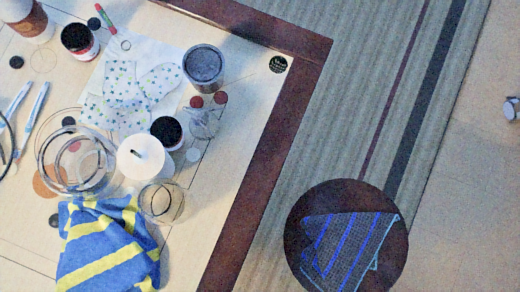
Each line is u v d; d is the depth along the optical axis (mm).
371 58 1867
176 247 1092
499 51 1882
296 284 1717
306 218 1296
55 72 1162
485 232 1760
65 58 1168
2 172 1119
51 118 1142
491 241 1754
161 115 1144
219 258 1069
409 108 1833
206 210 1107
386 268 1301
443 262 1740
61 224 1087
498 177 1795
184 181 1118
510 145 1817
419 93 1844
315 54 1153
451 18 1898
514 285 1728
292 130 1121
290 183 1780
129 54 1170
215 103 1151
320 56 1153
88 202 1055
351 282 1284
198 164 1125
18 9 1011
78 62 1167
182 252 1090
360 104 1834
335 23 1891
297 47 1156
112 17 1187
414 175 1788
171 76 1158
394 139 1812
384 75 1855
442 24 1893
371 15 1898
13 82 1157
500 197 1782
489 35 1893
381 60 1866
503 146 1816
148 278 1046
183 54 1171
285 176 1784
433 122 1824
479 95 1850
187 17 1189
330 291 1268
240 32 1163
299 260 1303
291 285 1717
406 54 1871
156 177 971
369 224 1299
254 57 1172
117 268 1034
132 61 1164
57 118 1142
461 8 1905
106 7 1192
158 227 1100
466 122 1831
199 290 1057
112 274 1028
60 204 1088
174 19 1188
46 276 1079
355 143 1808
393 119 1825
